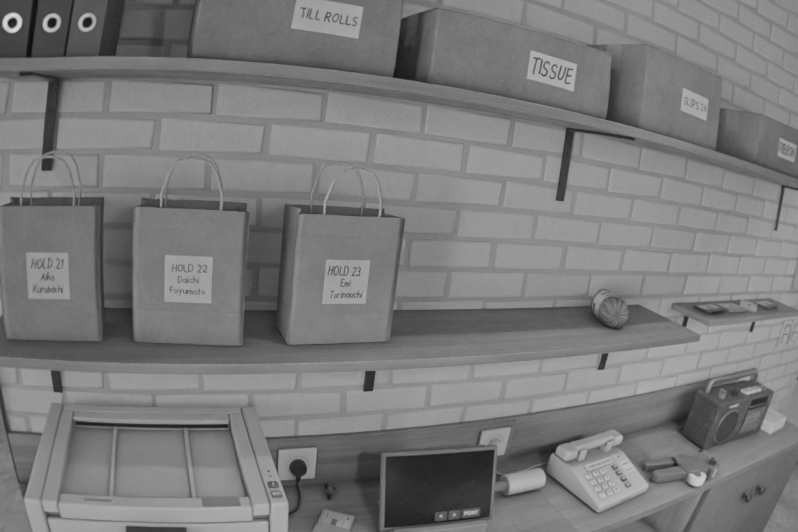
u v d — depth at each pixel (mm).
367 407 1217
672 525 1408
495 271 1238
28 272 730
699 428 1478
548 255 1277
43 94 809
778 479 1551
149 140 909
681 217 1416
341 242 907
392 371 1215
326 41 759
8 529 810
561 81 907
